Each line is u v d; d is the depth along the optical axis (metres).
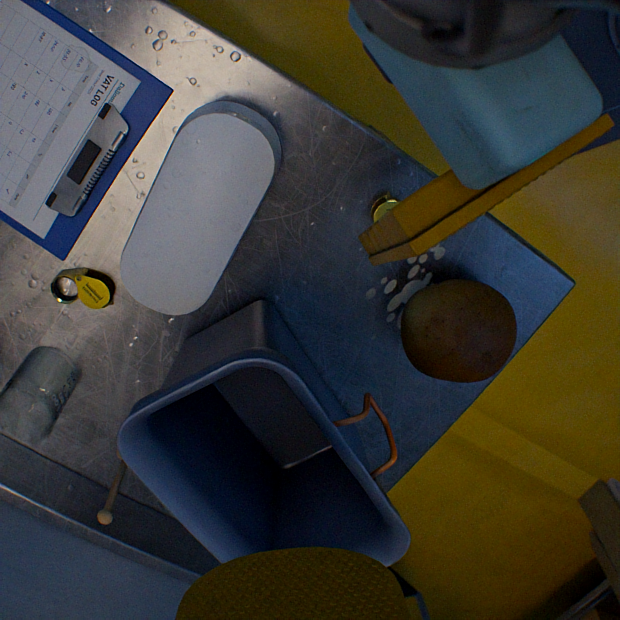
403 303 0.479
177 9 0.377
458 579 1.966
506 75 0.152
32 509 0.489
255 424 0.520
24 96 0.391
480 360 0.422
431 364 0.428
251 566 0.258
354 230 0.451
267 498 0.487
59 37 0.375
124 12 0.374
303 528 0.472
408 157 0.430
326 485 0.497
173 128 0.412
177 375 0.407
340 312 0.480
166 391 0.358
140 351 0.489
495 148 0.158
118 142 0.403
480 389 0.519
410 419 0.530
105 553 0.571
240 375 0.498
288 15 1.177
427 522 1.824
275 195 0.437
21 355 0.487
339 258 0.460
